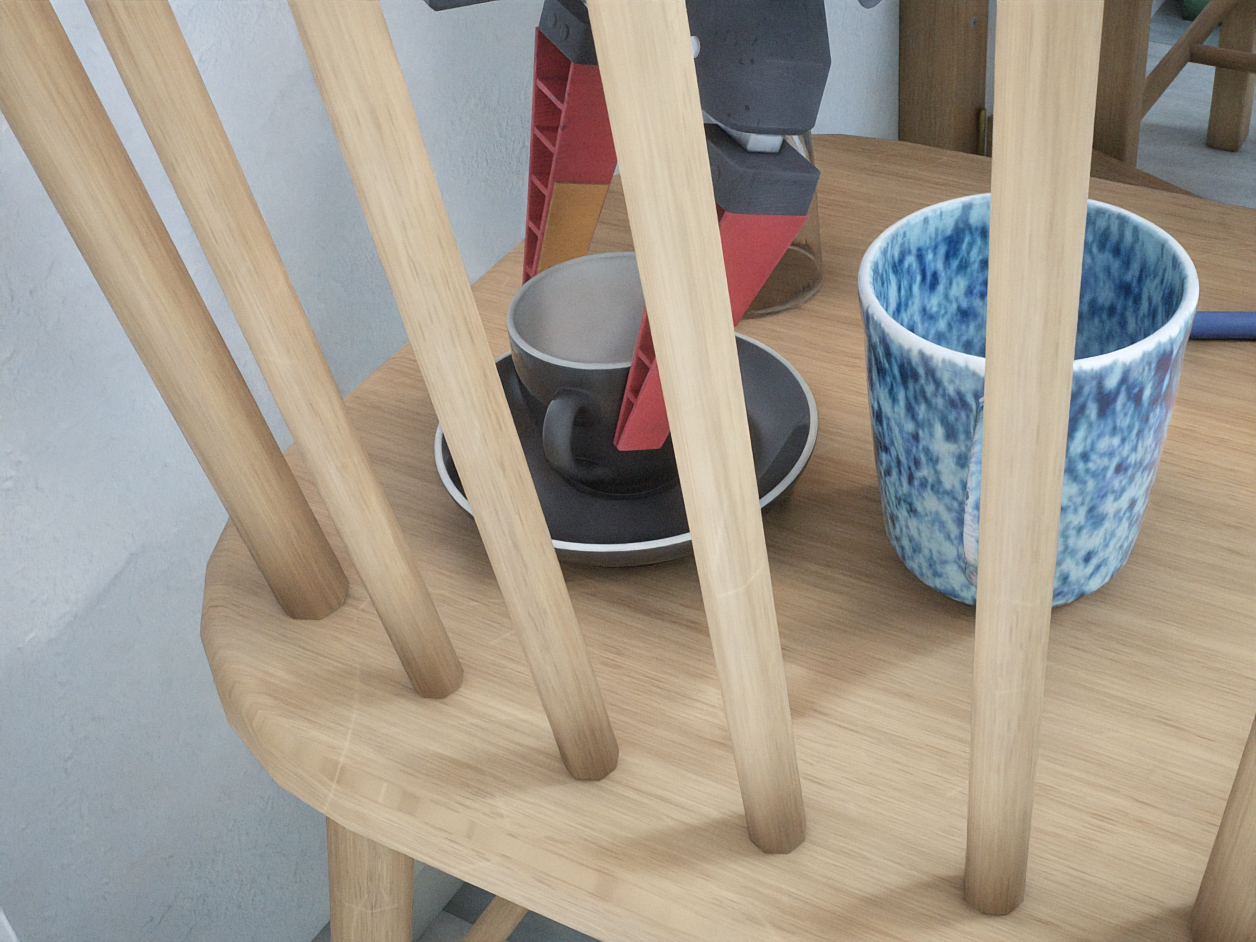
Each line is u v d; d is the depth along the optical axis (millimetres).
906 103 1265
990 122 1285
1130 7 1180
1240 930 380
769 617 368
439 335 344
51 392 643
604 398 498
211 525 743
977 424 420
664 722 472
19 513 646
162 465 706
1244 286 611
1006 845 389
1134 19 1183
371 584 452
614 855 438
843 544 523
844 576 512
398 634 467
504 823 450
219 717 784
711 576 355
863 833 436
